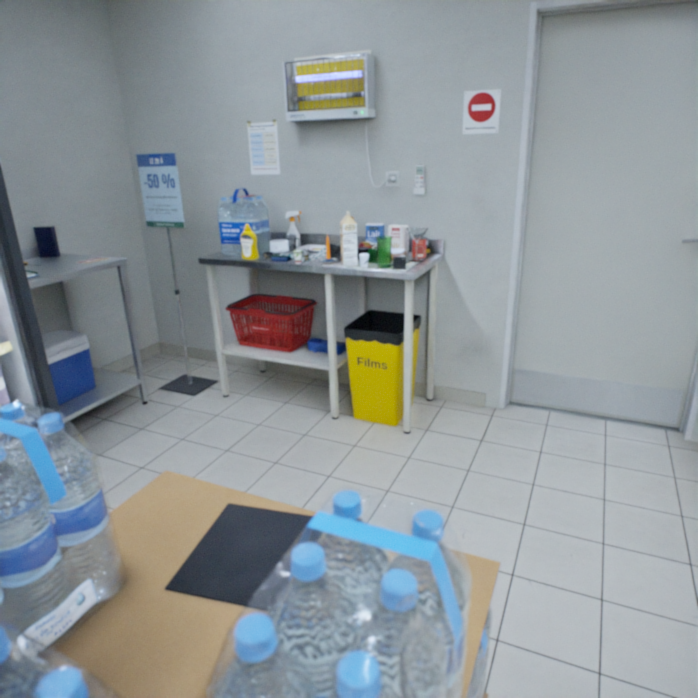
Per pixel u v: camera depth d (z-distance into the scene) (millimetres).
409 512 2251
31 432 709
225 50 3077
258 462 2646
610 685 1492
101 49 3323
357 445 2773
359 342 2827
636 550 1994
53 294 3252
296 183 3174
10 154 2896
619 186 2561
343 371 3475
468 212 2805
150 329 4032
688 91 2320
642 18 2301
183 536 979
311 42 2850
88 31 3222
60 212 3222
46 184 3114
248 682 404
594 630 1668
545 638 1648
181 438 2888
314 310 3424
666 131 2405
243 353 3184
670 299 2631
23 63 2889
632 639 1631
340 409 3162
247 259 2921
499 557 1986
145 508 1060
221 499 1082
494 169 2678
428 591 514
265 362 3718
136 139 3568
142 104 3451
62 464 745
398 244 2855
